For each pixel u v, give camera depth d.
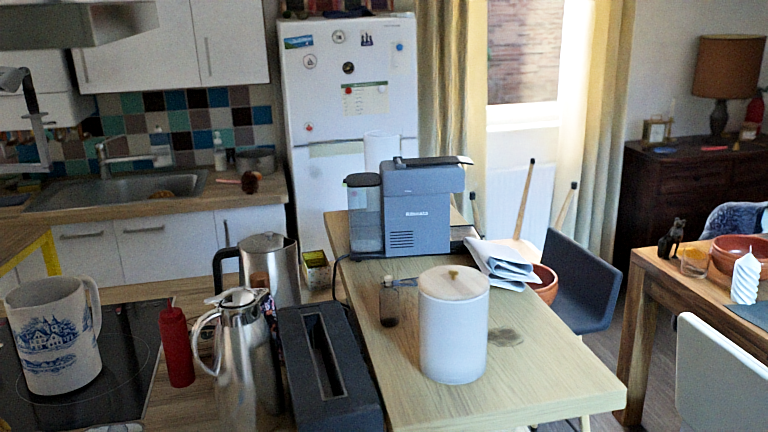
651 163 3.154
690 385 1.737
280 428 1.158
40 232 2.167
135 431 1.147
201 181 2.743
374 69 2.427
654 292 2.123
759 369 1.446
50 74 2.405
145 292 1.718
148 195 2.852
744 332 1.716
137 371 1.345
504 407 0.923
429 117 2.963
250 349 1.080
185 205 2.459
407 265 1.415
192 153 2.995
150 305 1.635
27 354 1.224
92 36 0.813
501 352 1.063
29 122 2.450
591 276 1.837
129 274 2.531
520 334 1.117
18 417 1.208
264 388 1.109
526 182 2.814
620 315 3.233
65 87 2.442
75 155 2.884
